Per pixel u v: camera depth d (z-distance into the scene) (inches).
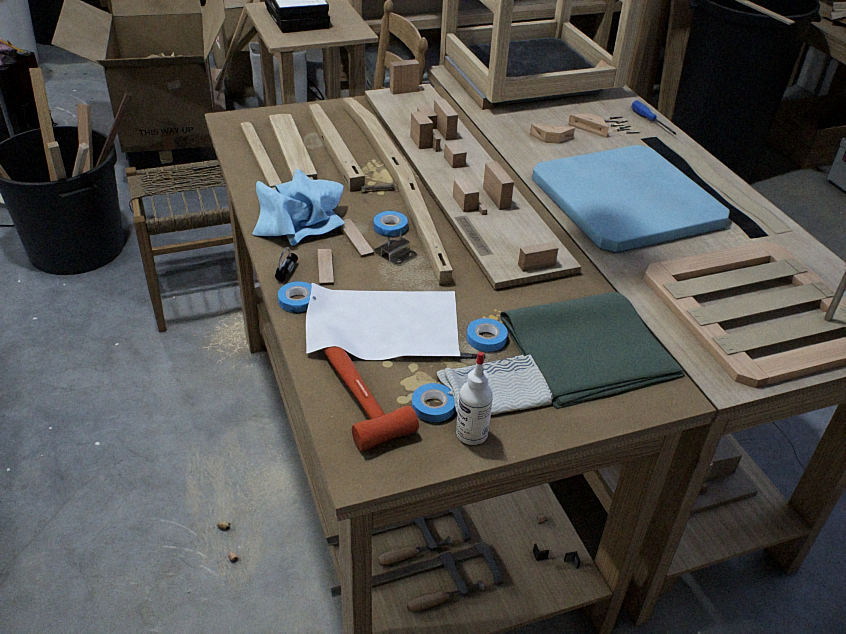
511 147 86.71
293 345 61.51
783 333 63.65
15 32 164.66
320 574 82.43
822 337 64.81
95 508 87.37
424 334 63.01
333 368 59.79
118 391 100.66
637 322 64.66
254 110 90.79
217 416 98.18
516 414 57.02
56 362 104.09
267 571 82.44
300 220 72.42
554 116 92.74
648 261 71.78
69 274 117.88
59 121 153.23
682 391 59.46
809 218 138.04
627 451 59.71
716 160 86.40
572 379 59.15
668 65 156.61
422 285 67.80
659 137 89.73
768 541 78.24
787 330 63.95
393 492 51.43
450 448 54.39
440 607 71.52
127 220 129.14
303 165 80.30
